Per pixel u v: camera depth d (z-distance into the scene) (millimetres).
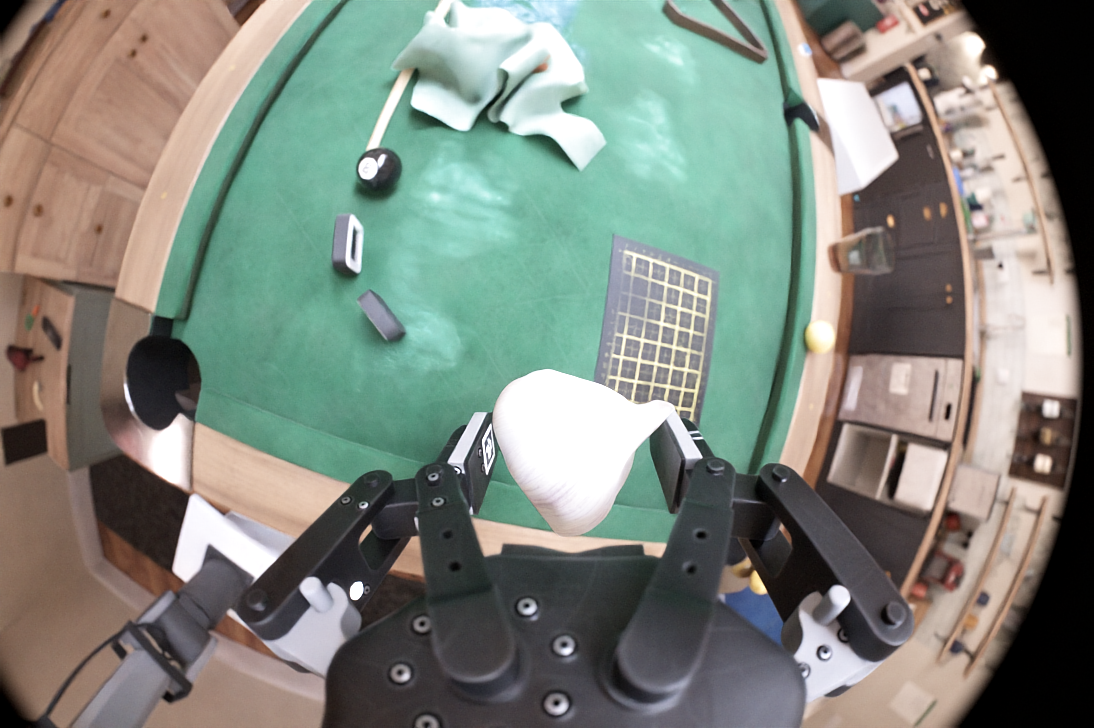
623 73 358
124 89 447
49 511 601
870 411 1179
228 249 312
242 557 311
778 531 66
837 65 1427
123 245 771
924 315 858
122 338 258
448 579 52
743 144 390
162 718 431
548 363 368
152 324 269
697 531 53
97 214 587
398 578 1160
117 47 309
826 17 1123
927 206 758
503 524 335
